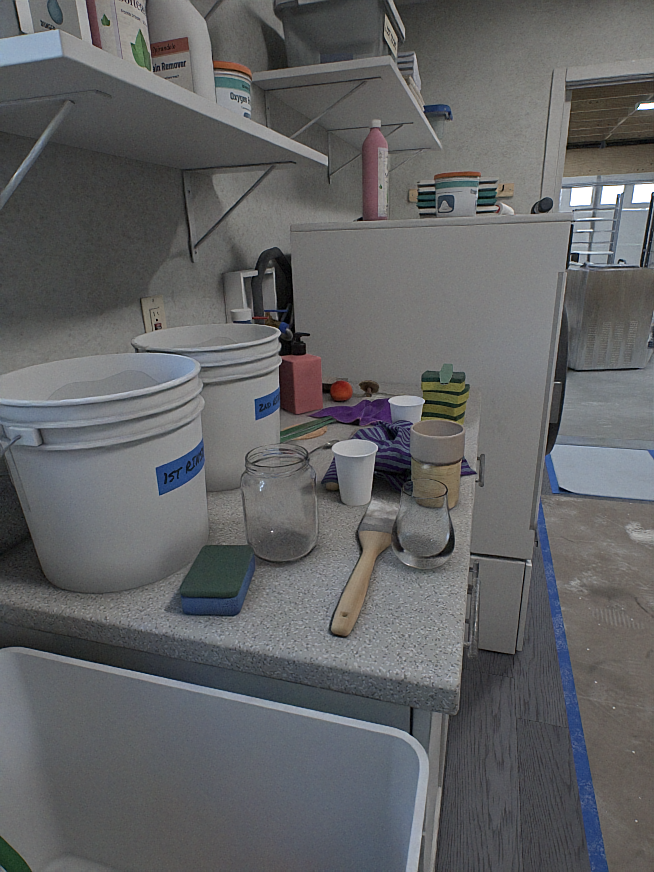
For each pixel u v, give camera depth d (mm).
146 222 988
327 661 513
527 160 2989
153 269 1018
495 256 1335
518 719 1509
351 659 513
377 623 560
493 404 1464
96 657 612
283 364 1235
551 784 1328
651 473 2996
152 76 534
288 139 889
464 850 1192
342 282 1463
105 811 627
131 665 600
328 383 1366
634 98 6041
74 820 650
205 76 762
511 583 1638
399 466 851
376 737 480
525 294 1346
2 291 705
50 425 534
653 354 5856
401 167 3178
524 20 2779
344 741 492
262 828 559
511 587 1643
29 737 621
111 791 613
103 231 881
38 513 593
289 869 566
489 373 1438
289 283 1616
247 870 586
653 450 3307
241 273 1265
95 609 596
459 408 1113
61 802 647
